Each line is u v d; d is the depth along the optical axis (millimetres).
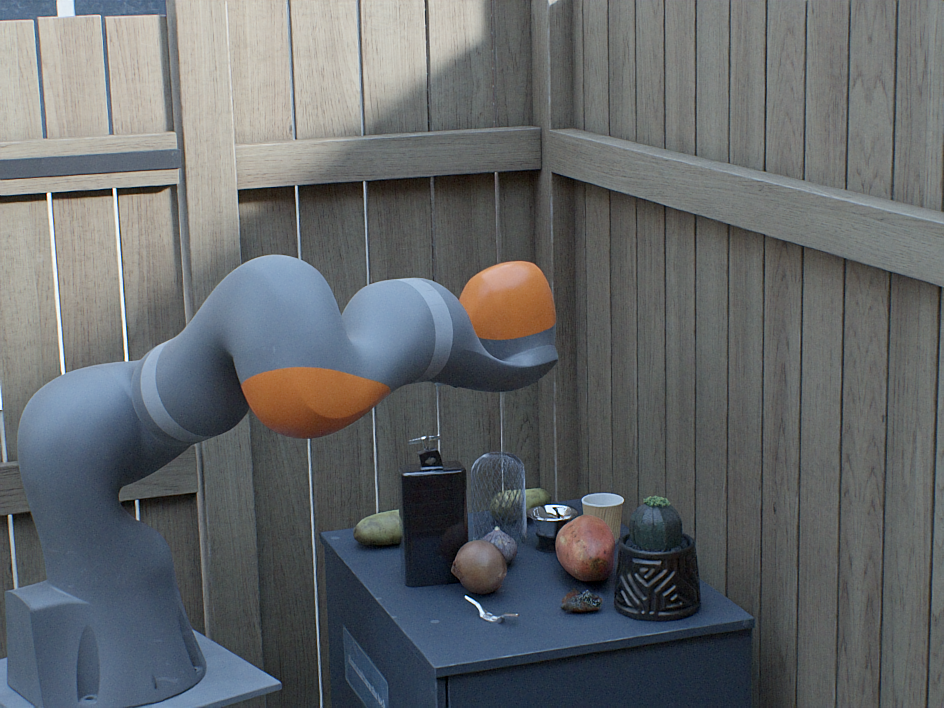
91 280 2814
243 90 2891
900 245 2009
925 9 1996
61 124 2751
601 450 3020
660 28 2643
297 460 3047
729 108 2468
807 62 2251
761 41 2358
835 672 2338
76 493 2373
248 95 2895
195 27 2765
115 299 2833
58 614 2418
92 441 2364
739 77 2425
